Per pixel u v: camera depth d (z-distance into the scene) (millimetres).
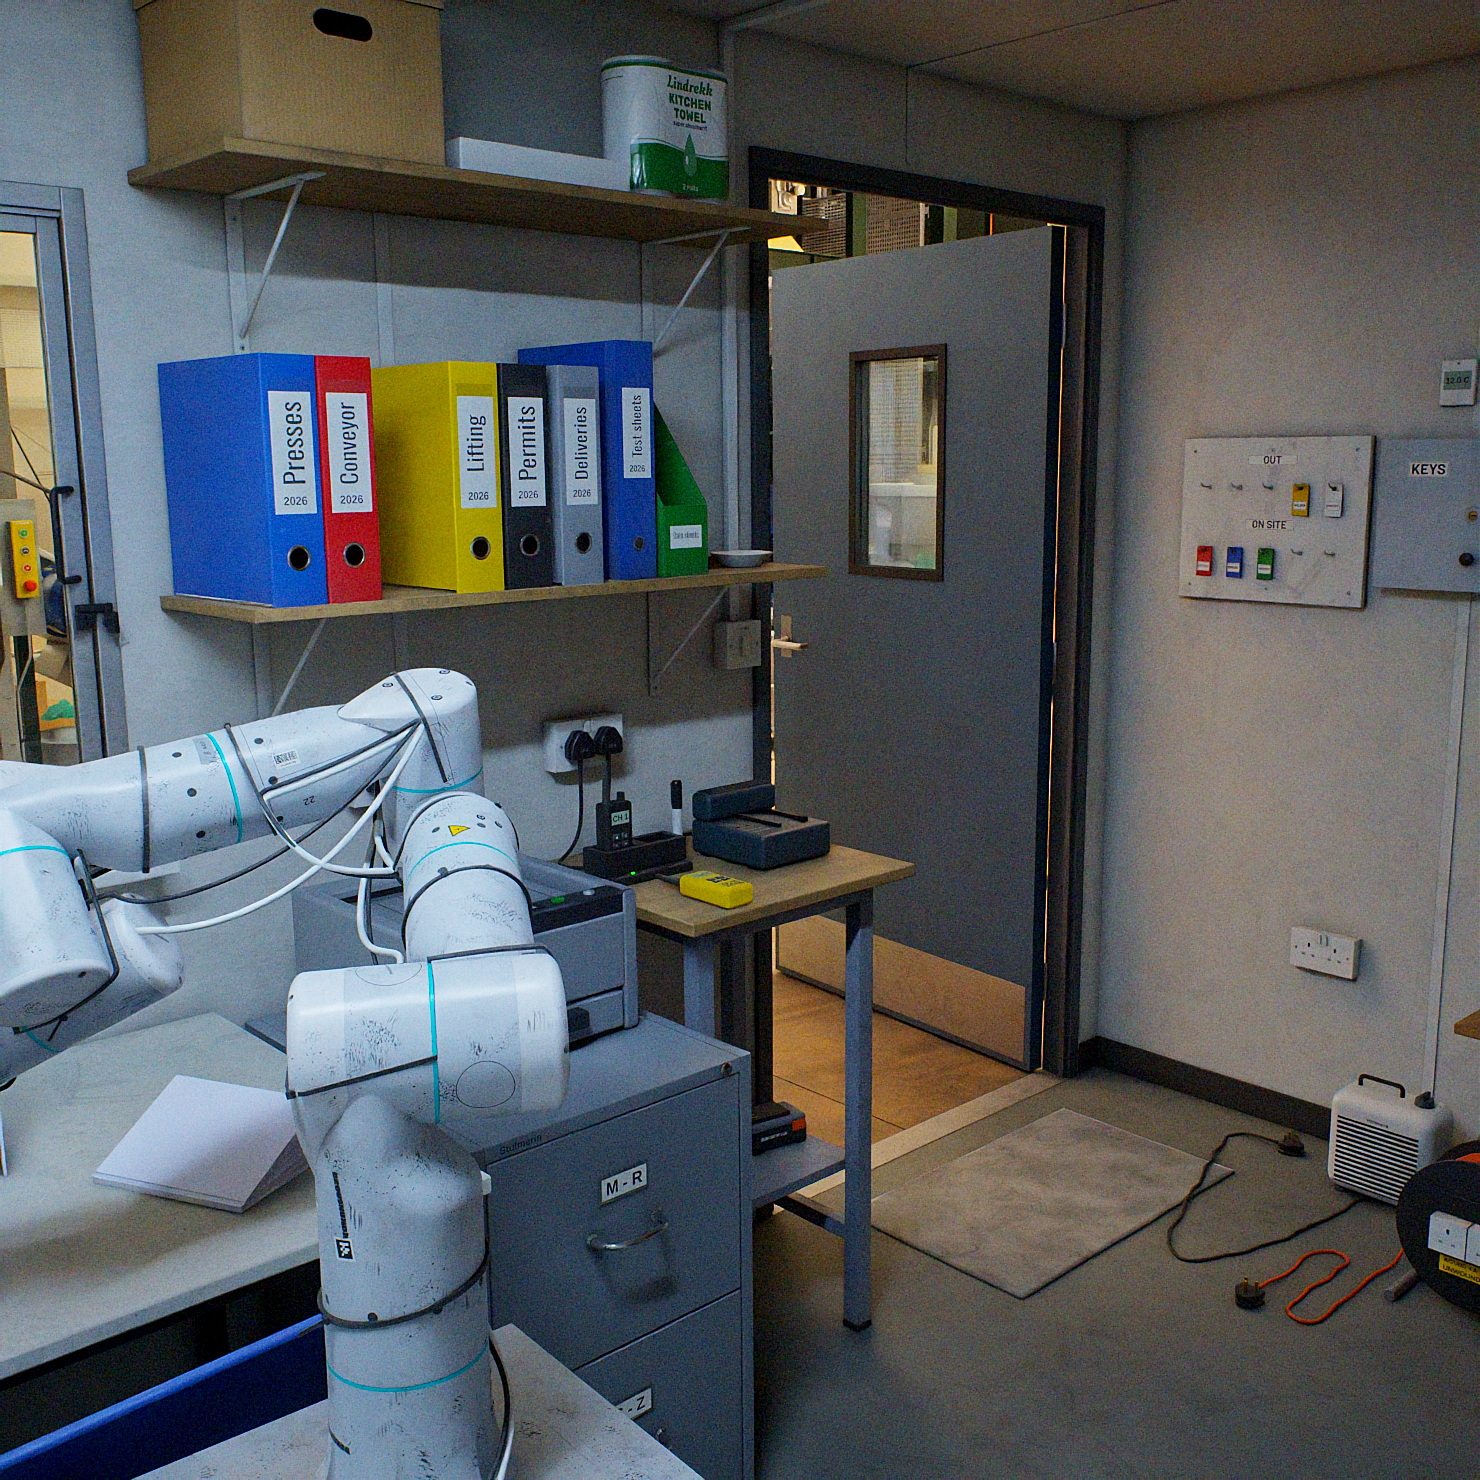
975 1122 3621
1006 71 3081
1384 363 3192
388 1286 1126
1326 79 3170
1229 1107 3685
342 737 1412
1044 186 3375
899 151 3056
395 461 2246
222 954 2302
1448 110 3036
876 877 2556
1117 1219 3140
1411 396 3160
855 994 2648
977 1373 2630
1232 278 3415
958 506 3860
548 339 2554
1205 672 3590
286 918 2365
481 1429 1189
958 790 3978
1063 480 3652
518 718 2610
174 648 2193
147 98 2042
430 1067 1105
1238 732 3548
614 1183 2040
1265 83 3200
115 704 2142
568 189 2187
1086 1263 2985
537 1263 1971
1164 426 3587
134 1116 1920
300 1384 1389
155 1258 1577
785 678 4489
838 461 4196
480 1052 1112
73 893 1279
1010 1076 3895
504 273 2481
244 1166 1717
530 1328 1977
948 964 4082
